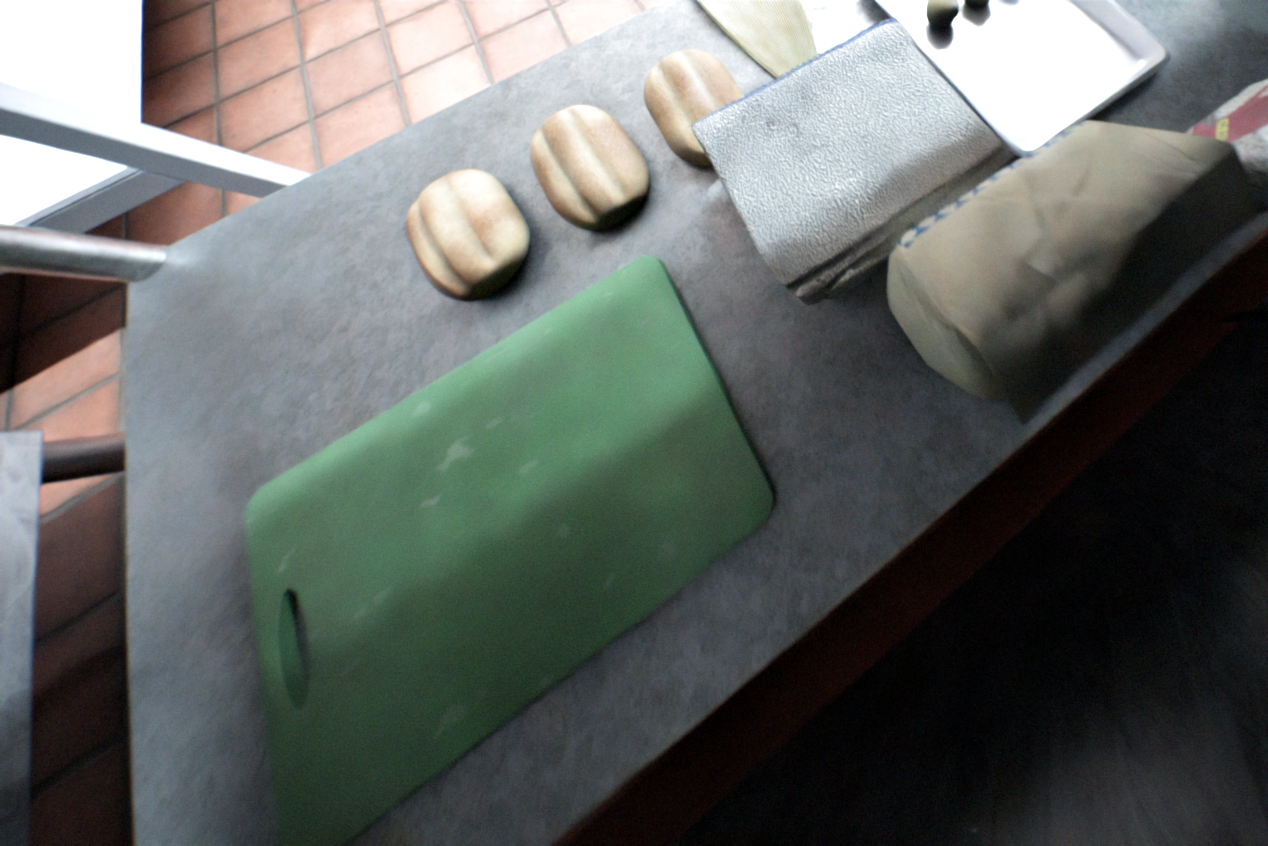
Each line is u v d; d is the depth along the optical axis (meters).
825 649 0.439
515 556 0.317
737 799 0.329
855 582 0.318
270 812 0.271
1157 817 0.171
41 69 0.541
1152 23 0.521
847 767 0.292
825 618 0.491
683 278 0.408
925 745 0.269
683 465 0.340
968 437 0.354
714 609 0.313
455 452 0.344
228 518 0.336
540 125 0.476
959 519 0.501
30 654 0.322
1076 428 0.512
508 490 0.334
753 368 0.377
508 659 0.294
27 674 0.316
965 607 0.362
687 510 0.328
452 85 0.799
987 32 0.517
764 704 0.420
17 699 0.307
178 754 0.281
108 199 0.495
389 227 0.432
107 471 0.417
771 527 0.332
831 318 0.393
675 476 0.337
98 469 0.410
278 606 0.306
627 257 0.417
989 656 0.300
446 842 0.266
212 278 0.413
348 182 0.452
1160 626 0.240
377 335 0.391
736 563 0.323
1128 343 0.381
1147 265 0.167
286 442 0.357
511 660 0.294
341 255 0.421
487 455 0.343
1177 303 0.393
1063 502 0.403
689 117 0.434
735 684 0.297
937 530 0.512
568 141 0.415
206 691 0.295
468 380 0.365
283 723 0.281
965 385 0.221
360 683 0.289
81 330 0.631
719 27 0.527
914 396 0.367
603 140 0.423
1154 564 0.279
